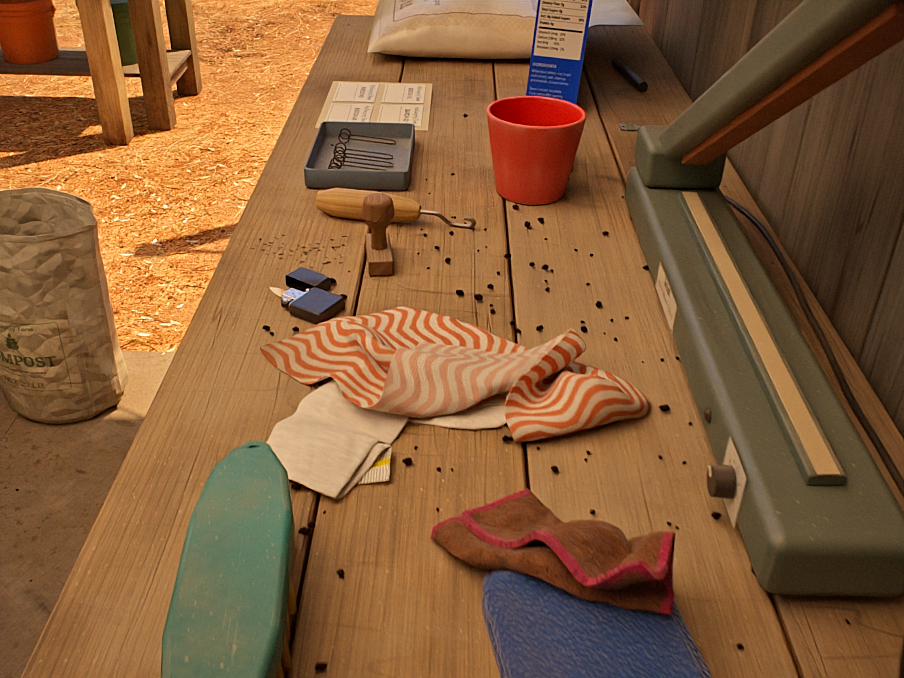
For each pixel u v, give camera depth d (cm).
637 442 68.4
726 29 124.8
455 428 69.4
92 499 188.1
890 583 53.8
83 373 201.5
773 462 58.3
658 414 71.4
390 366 70.1
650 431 69.6
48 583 169.2
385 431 68.4
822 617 54.9
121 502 61.9
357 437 66.0
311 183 105.1
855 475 57.4
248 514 51.7
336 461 64.1
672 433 69.4
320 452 64.7
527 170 100.0
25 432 205.6
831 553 52.7
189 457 65.9
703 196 92.7
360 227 97.7
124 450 201.1
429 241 95.3
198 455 66.1
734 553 59.2
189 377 74.2
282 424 67.5
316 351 76.6
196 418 69.7
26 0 375.7
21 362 196.8
